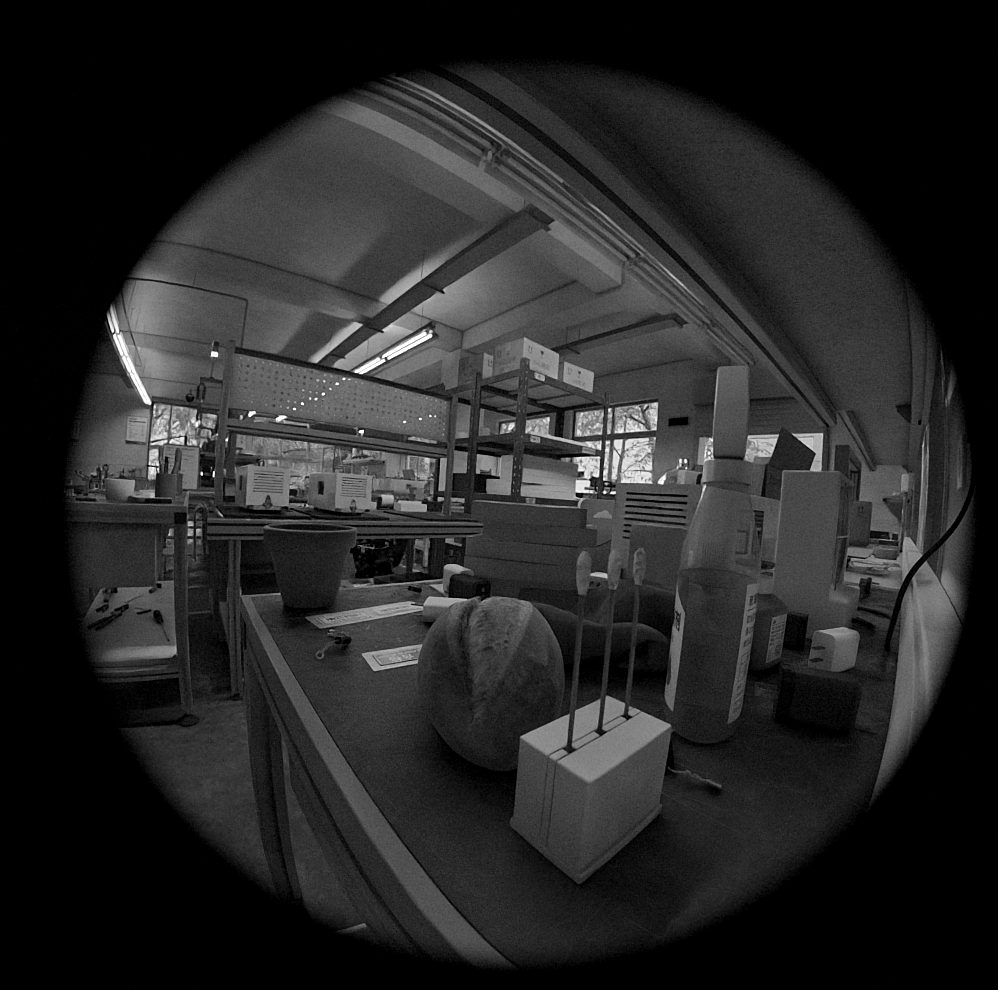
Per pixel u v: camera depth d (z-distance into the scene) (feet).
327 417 7.528
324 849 1.323
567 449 9.053
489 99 0.716
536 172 6.289
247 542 6.919
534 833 0.533
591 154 0.838
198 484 11.251
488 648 0.754
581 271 11.622
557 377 9.507
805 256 1.265
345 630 1.366
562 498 9.286
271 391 6.811
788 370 2.080
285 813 1.663
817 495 1.573
